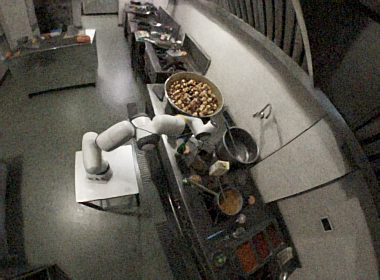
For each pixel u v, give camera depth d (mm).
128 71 2841
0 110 1443
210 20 1598
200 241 951
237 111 1577
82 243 1208
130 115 2312
